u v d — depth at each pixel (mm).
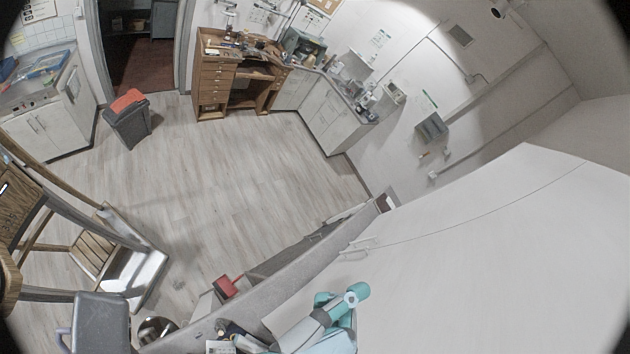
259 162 1918
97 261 441
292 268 618
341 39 2174
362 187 2851
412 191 2267
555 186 140
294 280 597
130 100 806
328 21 1743
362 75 2229
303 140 2544
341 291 416
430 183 2040
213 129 1735
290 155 2249
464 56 1205
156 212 1050
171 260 974
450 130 1659
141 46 1407
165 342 245
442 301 188
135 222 897
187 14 841
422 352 126
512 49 755
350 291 138
